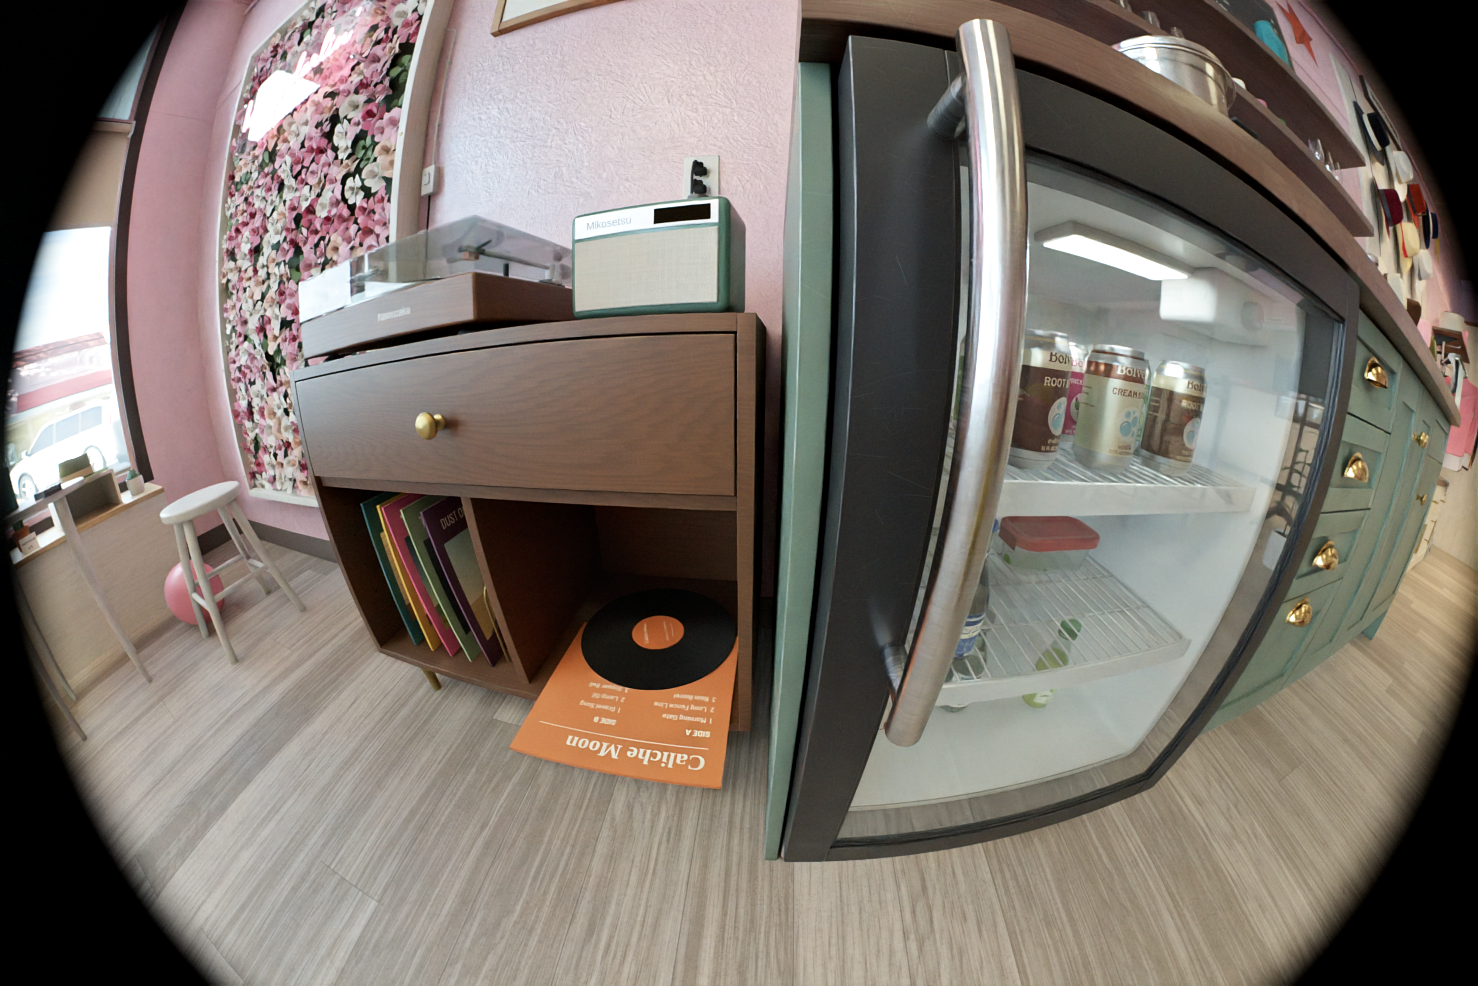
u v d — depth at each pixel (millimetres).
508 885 347
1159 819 341
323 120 502
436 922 251
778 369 786
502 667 609
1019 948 245
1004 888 341
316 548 1062
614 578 917
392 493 584
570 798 517
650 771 452
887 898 368
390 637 614
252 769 307
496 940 260
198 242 626
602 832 468
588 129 629
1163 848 289
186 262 599
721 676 634
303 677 577
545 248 720
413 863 323
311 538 1049
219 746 294
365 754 472
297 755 395
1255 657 308
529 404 402
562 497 449
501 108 601
